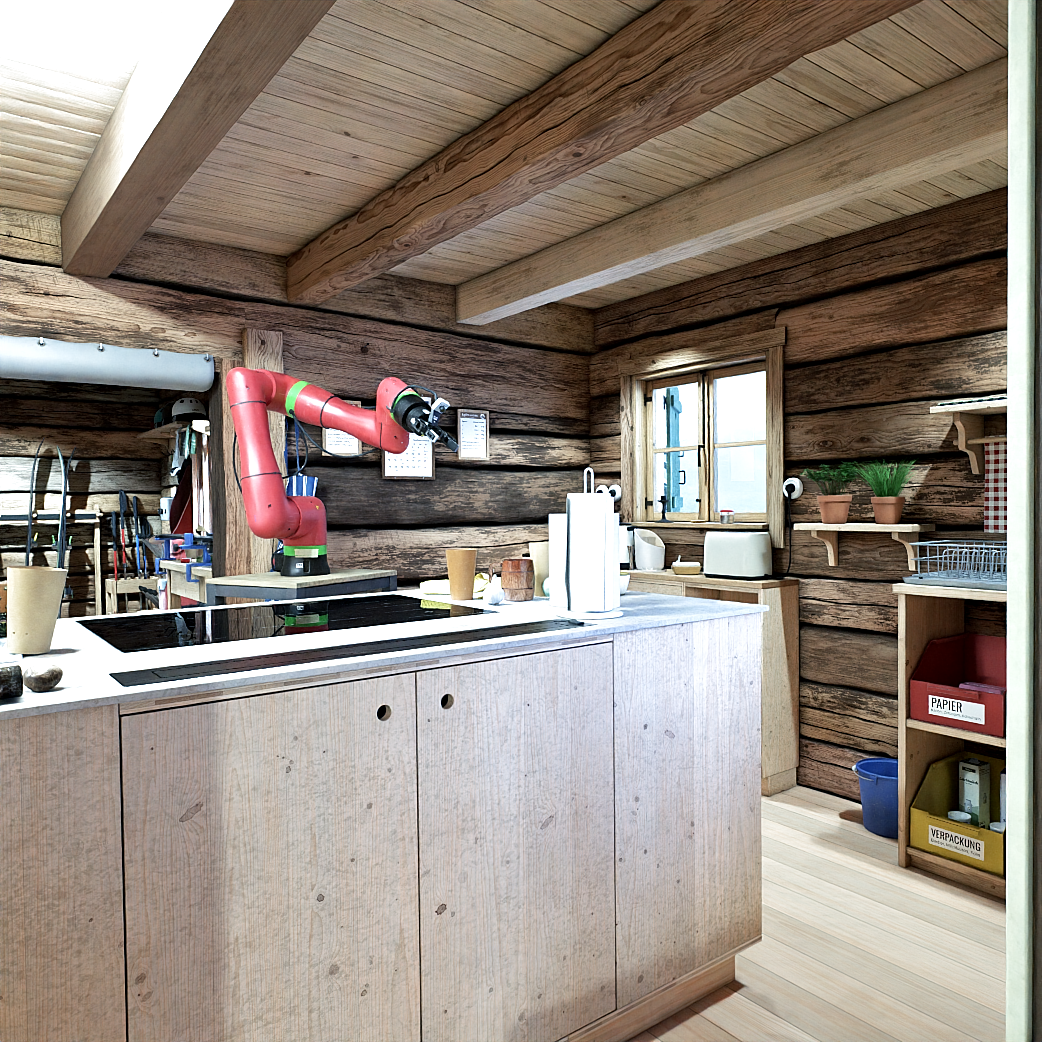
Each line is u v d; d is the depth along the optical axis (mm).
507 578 2064
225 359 3121
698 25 1561
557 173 2042
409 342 3639
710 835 1835
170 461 6324
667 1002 1821
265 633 1592
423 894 1383
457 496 3802
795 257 3277
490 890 1468
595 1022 1628
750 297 3459
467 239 3110
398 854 1353
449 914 1415
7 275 2717
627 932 1679
